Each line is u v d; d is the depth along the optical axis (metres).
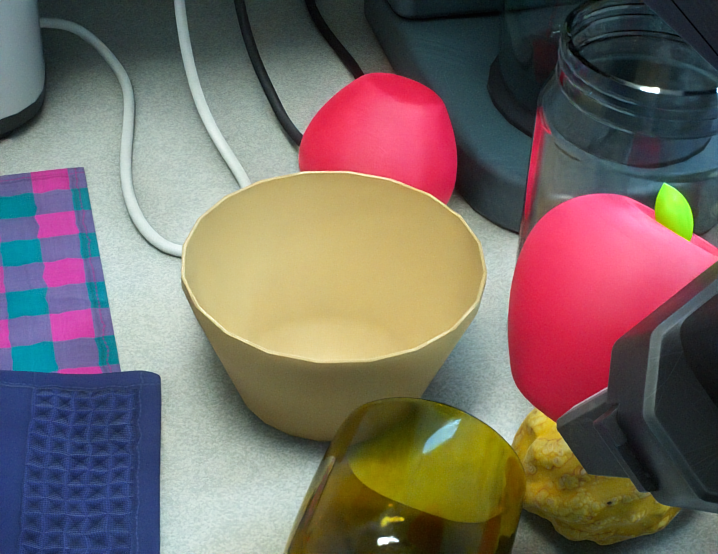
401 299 0.696
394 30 0.864
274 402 0.626
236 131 0.832
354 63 0.880
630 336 0.378
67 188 0.783
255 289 0.691
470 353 0.699
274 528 0.612
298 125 0.838
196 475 0.633
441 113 0.735
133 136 0.824
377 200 0.689
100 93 0.856
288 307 0.704
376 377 0.599
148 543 0.598
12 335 0.694
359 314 0.708
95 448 0.637
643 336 0.369
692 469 0.359
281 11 0.936
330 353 0.693
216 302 0.666
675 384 0.362
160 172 0.799
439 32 0.853
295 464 0.641
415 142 0.723
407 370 0.604
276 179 0.680
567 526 0.589
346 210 0.694
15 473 0.618
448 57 0.832
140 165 0.803
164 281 0.730
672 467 0.362
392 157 0.720
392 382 0.609
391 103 0.723
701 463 0.360
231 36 0.910
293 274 0.700
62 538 0.598
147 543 0.598
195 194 0.785
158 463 0.632
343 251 0.700
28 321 0.702
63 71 0.873
